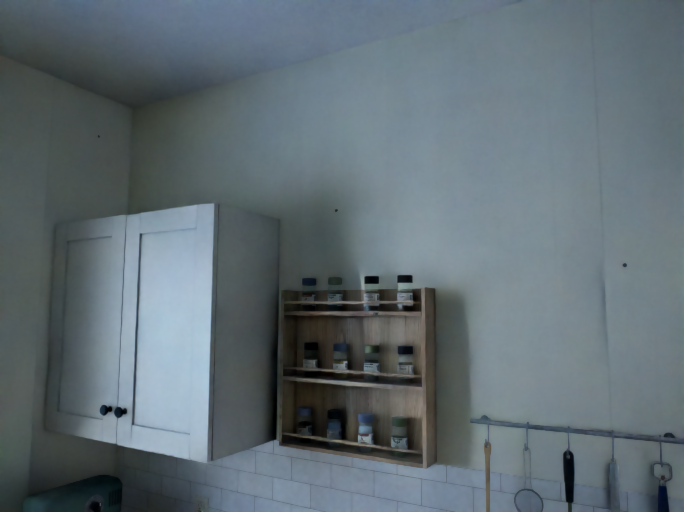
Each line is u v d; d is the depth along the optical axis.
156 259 1.688
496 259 1.476
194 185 2.086
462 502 1.453
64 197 2.020
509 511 1.390
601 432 1.273
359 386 1.644
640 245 1.303
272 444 1.782
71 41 1.741
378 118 1.704
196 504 1.916
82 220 1.886
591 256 1.357
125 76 2.004
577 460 1.328
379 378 1.613
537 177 1.442
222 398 1.563
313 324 1.748
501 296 1.460
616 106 1.359
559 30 1.448
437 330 1.542
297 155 1.850
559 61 1.440
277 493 1.754
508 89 1.503
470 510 1.440
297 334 1.776
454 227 1.545
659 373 1.258
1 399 1.782
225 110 2.041
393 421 1.519
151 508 2.033
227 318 1.599
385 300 1.628
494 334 1.460
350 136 1.750
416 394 1.550
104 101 2.195
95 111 2.155
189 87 2.103
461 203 1.541
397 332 1.598
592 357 1.334
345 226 1.728
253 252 1.723
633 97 1.341
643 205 1.308
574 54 1.422
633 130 1.334
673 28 1.310
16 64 1.878
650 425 1.257
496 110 1.515
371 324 1.644
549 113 1.441
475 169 1.530
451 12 1.567
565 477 1.281
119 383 1.709
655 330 1.271
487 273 1.485
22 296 1.862
